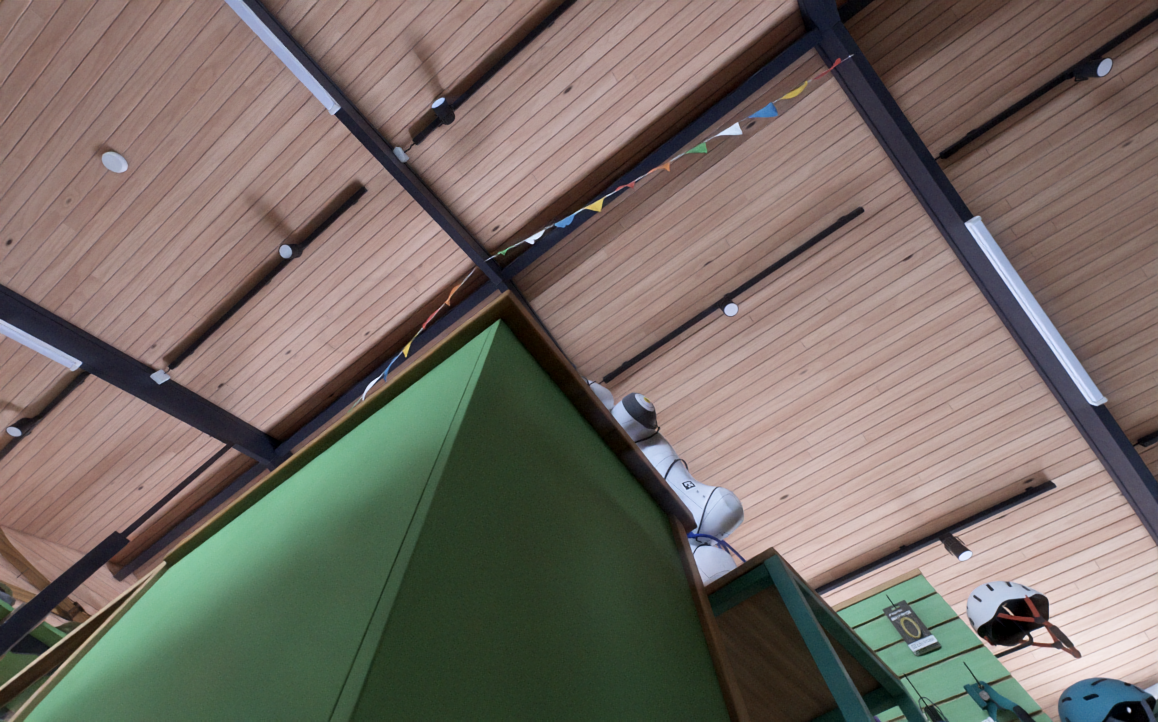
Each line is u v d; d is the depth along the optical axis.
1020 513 2.995
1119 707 1.423
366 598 0.280
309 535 0.466
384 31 2.441
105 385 3.316
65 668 0.740
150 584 0.889
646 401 1.273
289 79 2.491
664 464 1.218
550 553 0.428
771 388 3.131
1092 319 2.762
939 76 2.697
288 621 0.329
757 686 0.826
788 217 2.947
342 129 2.660
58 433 3.476
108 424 3.496
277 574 0.433
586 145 2.918
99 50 2.312
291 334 3.319
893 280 2.903
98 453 3.626
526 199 3.048
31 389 3.247
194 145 2.592
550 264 3.251
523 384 0.636
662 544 0.736
